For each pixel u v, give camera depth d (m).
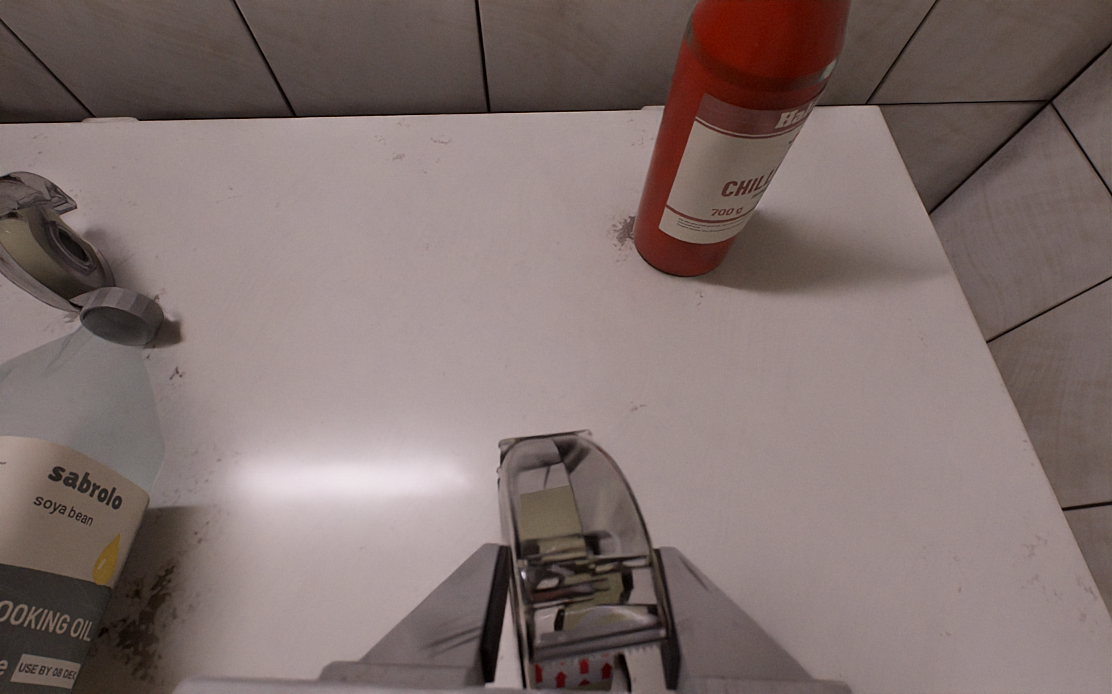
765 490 0.291
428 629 0.092
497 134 0.408
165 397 0.312
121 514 0.245
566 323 0.336
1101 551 0.489
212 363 0.322
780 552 0.277
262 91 0.476
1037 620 0.264
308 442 0.301
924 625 0.263
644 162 0.397
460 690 0.058
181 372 0.319
